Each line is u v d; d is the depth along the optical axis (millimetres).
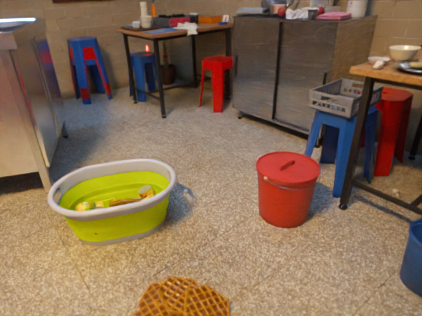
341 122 1628
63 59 3435
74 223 1420
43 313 1204
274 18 2190
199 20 3227
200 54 3695
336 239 1482
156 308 1166
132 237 1521
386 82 1304
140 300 1215
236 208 1712
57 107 2278
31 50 1825
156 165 1697
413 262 1178
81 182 1660
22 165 1767
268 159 1603
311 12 2001
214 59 2994
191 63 3892
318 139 2283
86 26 3458
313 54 2069
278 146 2349
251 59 2485
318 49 2030
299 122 2327
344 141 1645
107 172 1705
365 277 1287
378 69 1288
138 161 1720
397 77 1213
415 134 2029
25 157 1751
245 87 2633
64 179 1580
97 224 1410
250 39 2431
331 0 2146
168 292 1200
